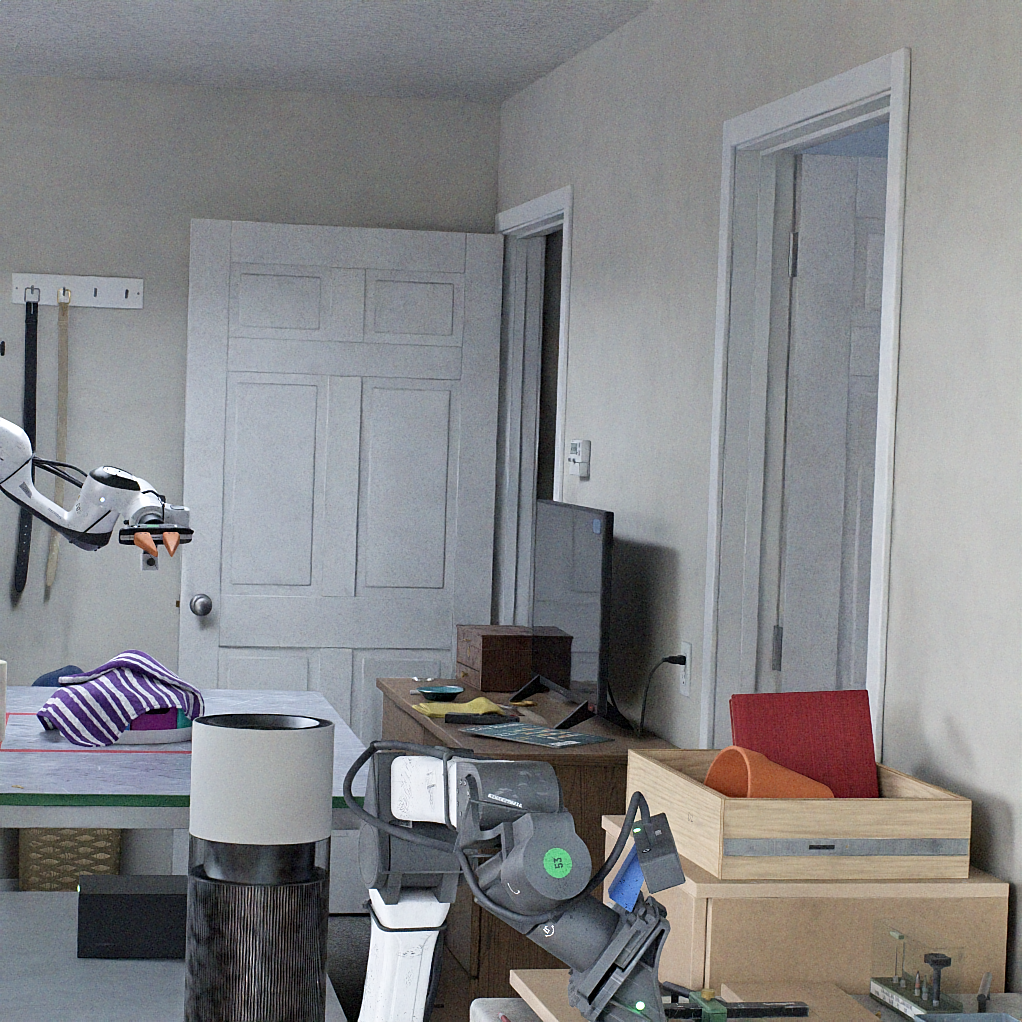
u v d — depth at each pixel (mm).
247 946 4102
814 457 4939
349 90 7300
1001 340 3545
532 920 1958
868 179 4935
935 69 3839
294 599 7263
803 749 3702
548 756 4985
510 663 6075
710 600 4971
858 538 4968
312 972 4159
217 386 7185
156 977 5462
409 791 2177
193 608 7143
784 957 3329
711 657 4964
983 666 3578
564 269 6441
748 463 4946
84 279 7257
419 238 7298
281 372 7225
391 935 2237
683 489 5256
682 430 5277
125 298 7282
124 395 7312
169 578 7360
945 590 3735
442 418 7341
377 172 7424
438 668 7372
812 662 4957
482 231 7493
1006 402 3521
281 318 7221
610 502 5916
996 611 3536
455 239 7322
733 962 3316
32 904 6209
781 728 3712
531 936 1982
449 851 1986
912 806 3386
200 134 7320
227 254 7174
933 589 3785
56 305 7248
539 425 7552
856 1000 3268
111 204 7280
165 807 4673
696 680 5111
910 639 3877
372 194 7424
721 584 4955
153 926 5652
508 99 7361
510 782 1993
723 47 5043
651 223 5596
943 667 3734
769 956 3325
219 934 4115
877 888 3350
